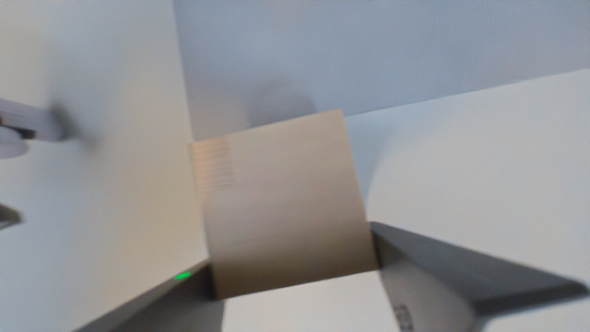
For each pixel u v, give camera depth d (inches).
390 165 7.35
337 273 4.37
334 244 4.40
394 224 7.24
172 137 7.95
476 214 7.08
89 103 8.26
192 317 3.73
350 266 4.36
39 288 8.01
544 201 6.95
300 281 4.41
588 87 7.04
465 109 7.27
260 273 4.48
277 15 7.79
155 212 7.85
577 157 6.95
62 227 8.08
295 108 7.56
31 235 8.15
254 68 7.74
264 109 7.64
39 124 7.42
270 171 4.57
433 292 2.17
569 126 7.01
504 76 7.12
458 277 1.97
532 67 7.08
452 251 2.57
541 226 6.92
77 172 8.15
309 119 4.57
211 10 7.98
